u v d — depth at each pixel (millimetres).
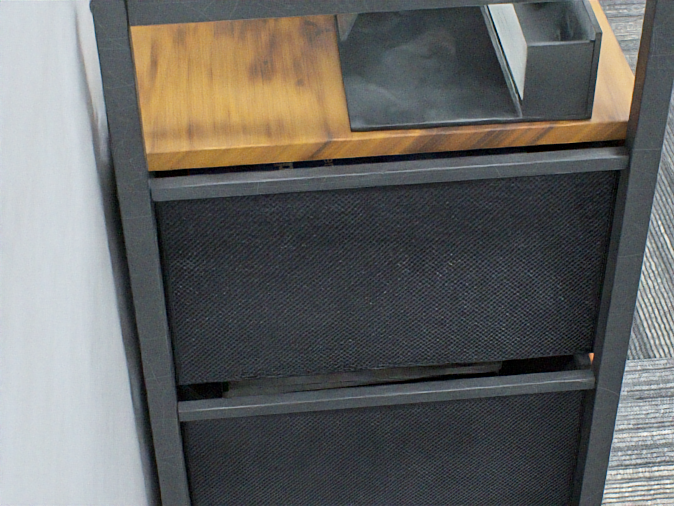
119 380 794
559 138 781
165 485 909
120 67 703
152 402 859
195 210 798
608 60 824
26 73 518
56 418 531
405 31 844
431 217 818
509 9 732
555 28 839
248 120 781
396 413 922
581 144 885
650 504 1373
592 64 755
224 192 764
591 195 819
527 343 892
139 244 778
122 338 832
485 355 896
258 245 818
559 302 872
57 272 564
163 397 857
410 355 890
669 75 739
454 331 878
